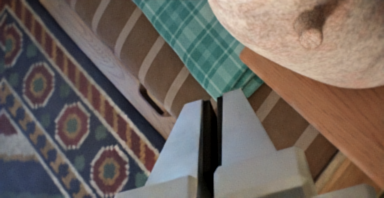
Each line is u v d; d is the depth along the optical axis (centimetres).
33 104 214.5
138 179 186.0
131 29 140.7
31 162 210.7
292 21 48.1
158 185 15.1
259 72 74.5
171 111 133.3
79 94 203.9
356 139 67.0
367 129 66.5
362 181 131.4
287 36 49.2
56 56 212.0
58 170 203.5
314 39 46.2
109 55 200.2
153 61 135.9
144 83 138.4
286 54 51.7
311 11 47.4
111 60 199.4
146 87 138.5
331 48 51.3
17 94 219.6
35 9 221.2
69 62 208.4
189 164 16.1
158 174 16.2
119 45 142.6
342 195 12.9
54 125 207.6
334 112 68.7
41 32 217.7
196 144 16.8
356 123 67.2
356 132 67.1
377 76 59.4
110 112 195.8
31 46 219.3
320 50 51.2
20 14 225.1
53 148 206.2
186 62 122.0
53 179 204.1
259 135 16.1
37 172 208.5
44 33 216.8
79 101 203.4
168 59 133.7
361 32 51.3
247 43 52.2
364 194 12.7
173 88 132.0
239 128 16.7
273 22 48.3
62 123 205.8
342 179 124.3
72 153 201.4
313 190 14.4
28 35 221.1
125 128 191.6
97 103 199.2
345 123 67.9
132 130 190.0
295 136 116.2
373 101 66.6
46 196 204.6
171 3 125.1
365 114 66.8
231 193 14.1
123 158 190.2
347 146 67.4
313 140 114.9
